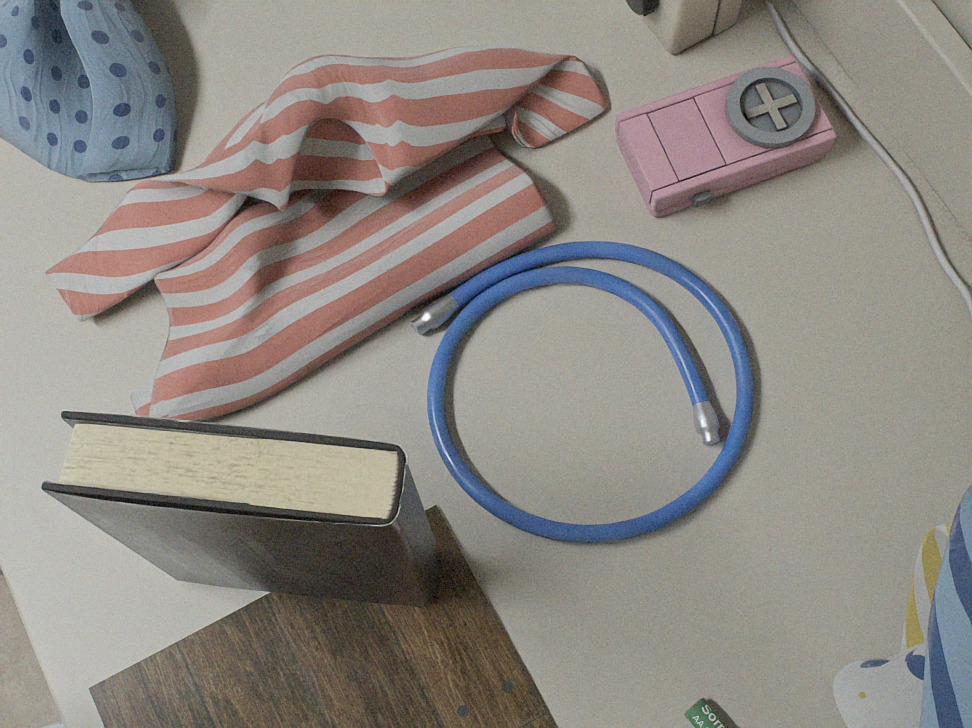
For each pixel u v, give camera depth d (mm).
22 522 751
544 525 726
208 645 718
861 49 800
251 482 529
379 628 718
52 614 731
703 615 716
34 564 742
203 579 711
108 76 796
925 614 706
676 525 734
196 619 727
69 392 778
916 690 635
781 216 799
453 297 776
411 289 767
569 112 822
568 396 764
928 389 756
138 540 615
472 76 786
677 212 803
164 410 747
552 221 789
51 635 727
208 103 845
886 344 767
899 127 802
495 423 760
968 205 770
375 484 527
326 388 772
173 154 825
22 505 754
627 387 764
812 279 784
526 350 775
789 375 763
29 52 799
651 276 789
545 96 822
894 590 716
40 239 816
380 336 782
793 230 796
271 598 726
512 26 856
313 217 796
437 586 719
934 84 742
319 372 776
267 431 533
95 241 798
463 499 745
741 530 731
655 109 794
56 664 721
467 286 778
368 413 765
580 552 731
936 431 747
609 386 765
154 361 783
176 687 711
